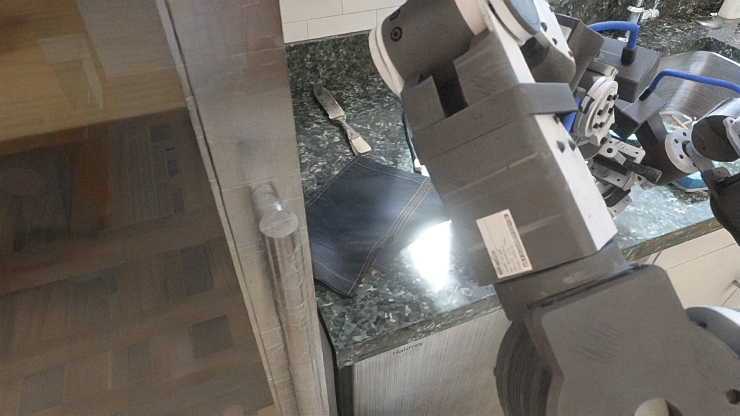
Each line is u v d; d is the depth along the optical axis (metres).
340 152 0.844
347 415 0.805
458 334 0.712
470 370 0.821
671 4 1.262
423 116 0.255
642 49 0.485
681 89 1.275
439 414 0.903
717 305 1.152
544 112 0.231
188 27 0.226
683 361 0.208
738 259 0.988
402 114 0.936
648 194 0.760
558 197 0.222
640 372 0.208
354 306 0.602
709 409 0.205
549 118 0.245
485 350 0.790
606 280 0.221
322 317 0.592
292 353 0.336
